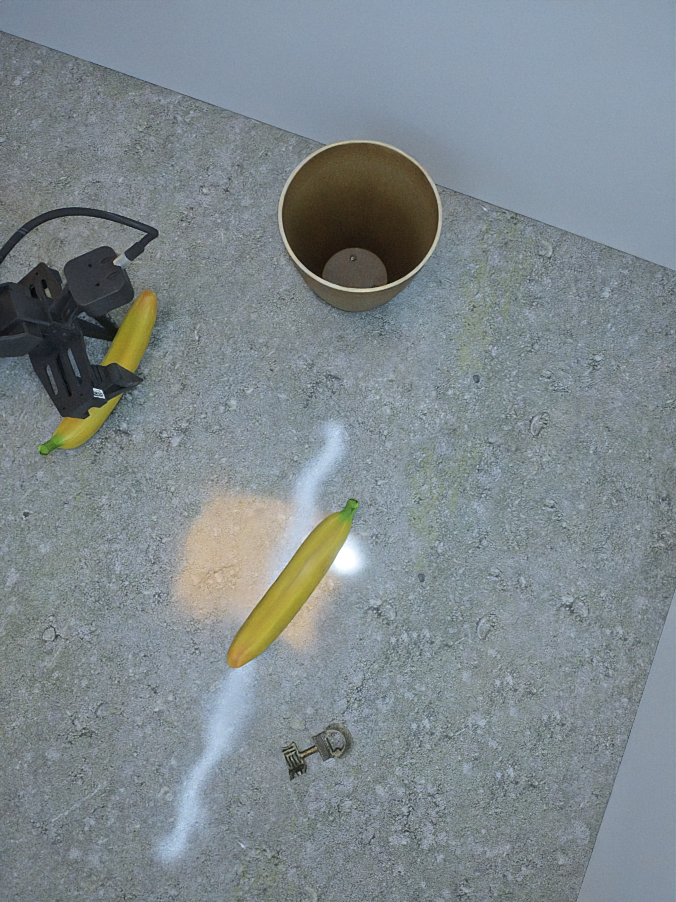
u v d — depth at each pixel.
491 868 0.742
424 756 0.759
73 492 0.801
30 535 0.794
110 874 0.741
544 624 0.780
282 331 0.829
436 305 0.834
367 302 0.715
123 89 0.876
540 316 0.832
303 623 0.780
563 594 0.784
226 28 0.729
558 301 0.835
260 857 0.743
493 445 0.809
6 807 0.750
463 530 0.795
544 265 0.842
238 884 0.739
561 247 0.845
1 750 0.759
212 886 0.739
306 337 0.828
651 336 0.829
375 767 0.757
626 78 0.599
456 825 0.748
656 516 0.797
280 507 0.799
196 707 0.766
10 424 0.813
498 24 0.596
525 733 0.762
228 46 0.755
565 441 0.810
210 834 0.747
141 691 0.769
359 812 0.750
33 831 0.747
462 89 0.686
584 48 0.586
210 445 0.809
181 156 0.863
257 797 0.752
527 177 0.778
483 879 0.740
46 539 0.793
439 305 0.834
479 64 0.647
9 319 0.629
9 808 0.750
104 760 0.758
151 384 0.820
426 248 0.722
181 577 0.787
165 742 0.761
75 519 0.796
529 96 0.662
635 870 0.652
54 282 0.704
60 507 0.798
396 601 0.783
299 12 0.669
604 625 0.779
